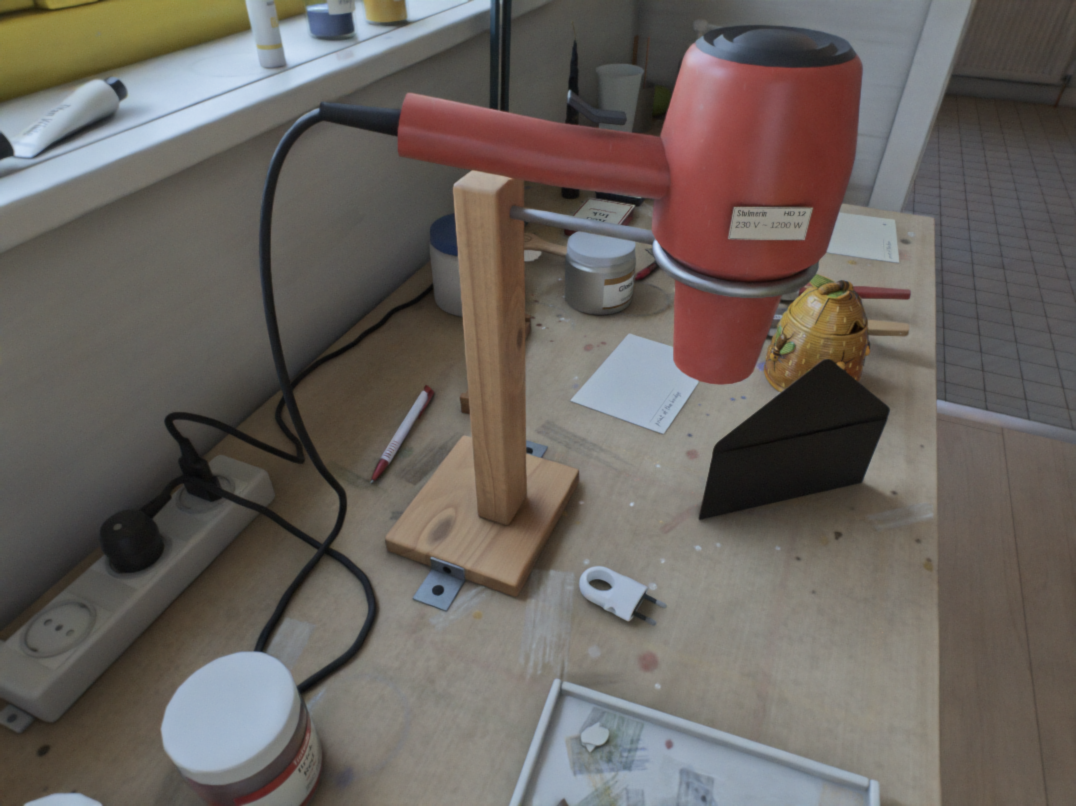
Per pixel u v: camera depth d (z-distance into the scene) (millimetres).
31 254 500
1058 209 2971
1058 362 2118
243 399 737
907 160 1554
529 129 344
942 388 2018
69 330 540
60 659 474
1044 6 3783
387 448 675
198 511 574
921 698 494
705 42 323
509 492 567
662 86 1511
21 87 605
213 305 667
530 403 745
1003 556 1553
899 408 741
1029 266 2583
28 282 503
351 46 754
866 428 606
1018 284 2480
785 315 744
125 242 565
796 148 313
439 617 543
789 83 300
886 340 839
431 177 969
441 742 469
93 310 555
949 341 2203
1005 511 1655
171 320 626
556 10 1207
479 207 418
